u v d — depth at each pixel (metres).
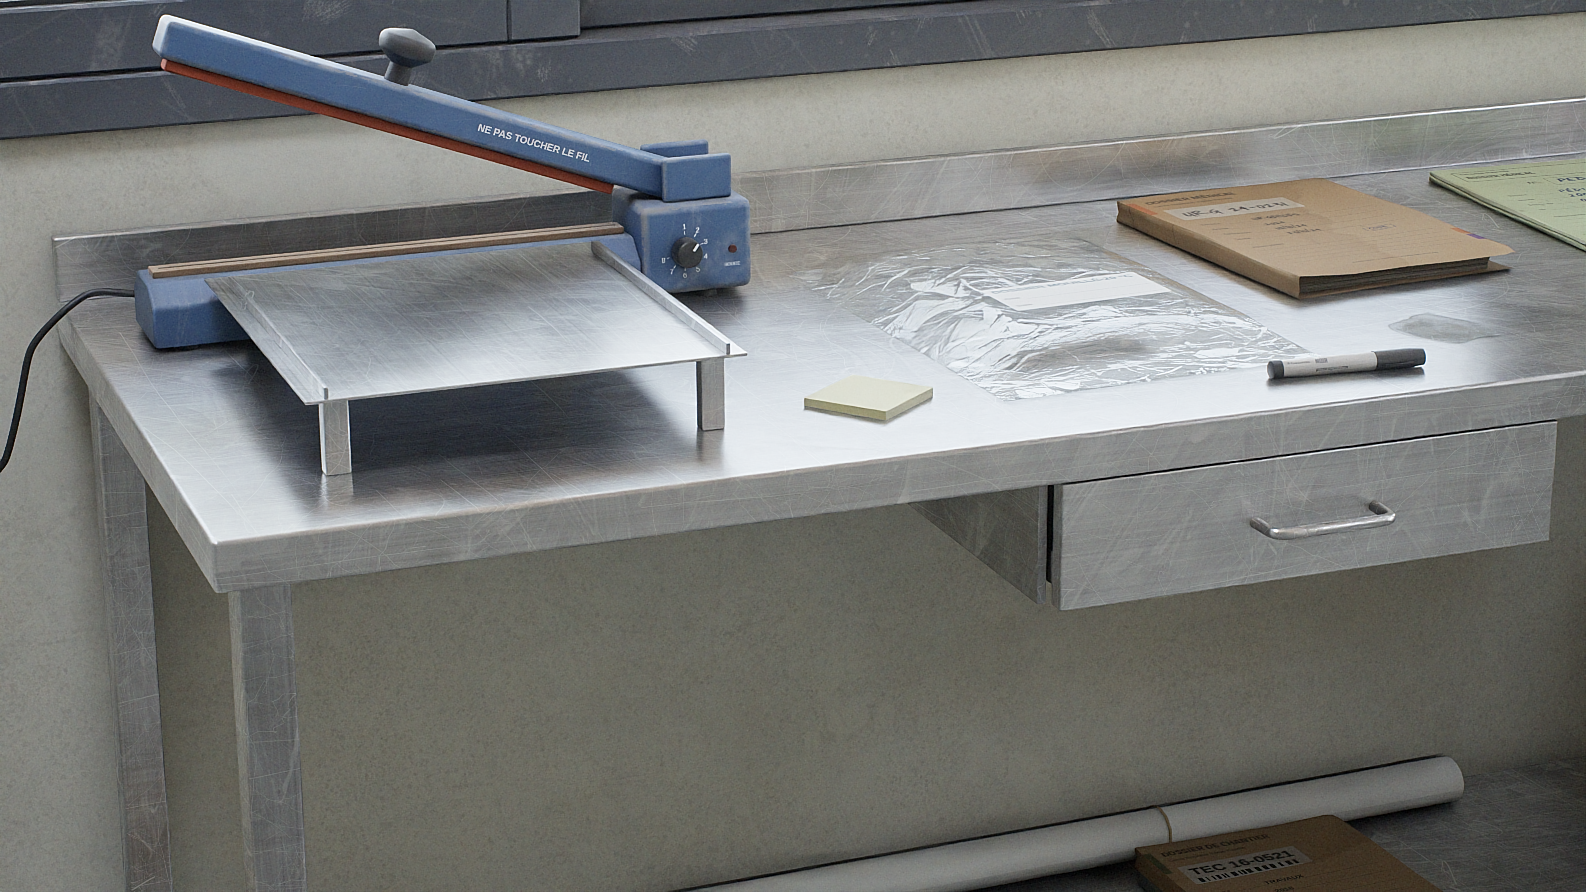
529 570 3.192
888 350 2.769
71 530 3.013
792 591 3.304
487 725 3.224
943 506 2.771
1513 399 2.685
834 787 3.388
